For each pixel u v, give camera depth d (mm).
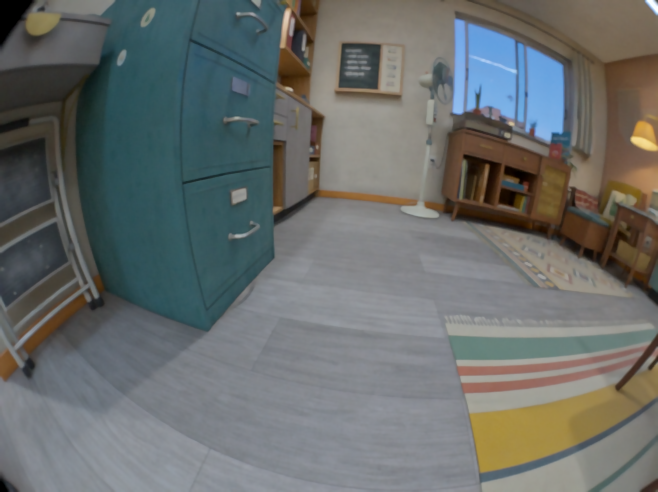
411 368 473
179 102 295
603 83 974
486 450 274
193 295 466
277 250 996
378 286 785
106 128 307
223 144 472
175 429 270
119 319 470
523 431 289
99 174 364
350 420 356
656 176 673
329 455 291
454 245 1228
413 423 349
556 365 427
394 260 985
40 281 248
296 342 526
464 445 296
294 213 1580
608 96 1013
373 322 614
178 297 480
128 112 291
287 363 466
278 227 1284
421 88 1640
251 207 677
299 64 1411
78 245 397
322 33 1489
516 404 352
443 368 470
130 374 334
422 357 503
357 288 765
